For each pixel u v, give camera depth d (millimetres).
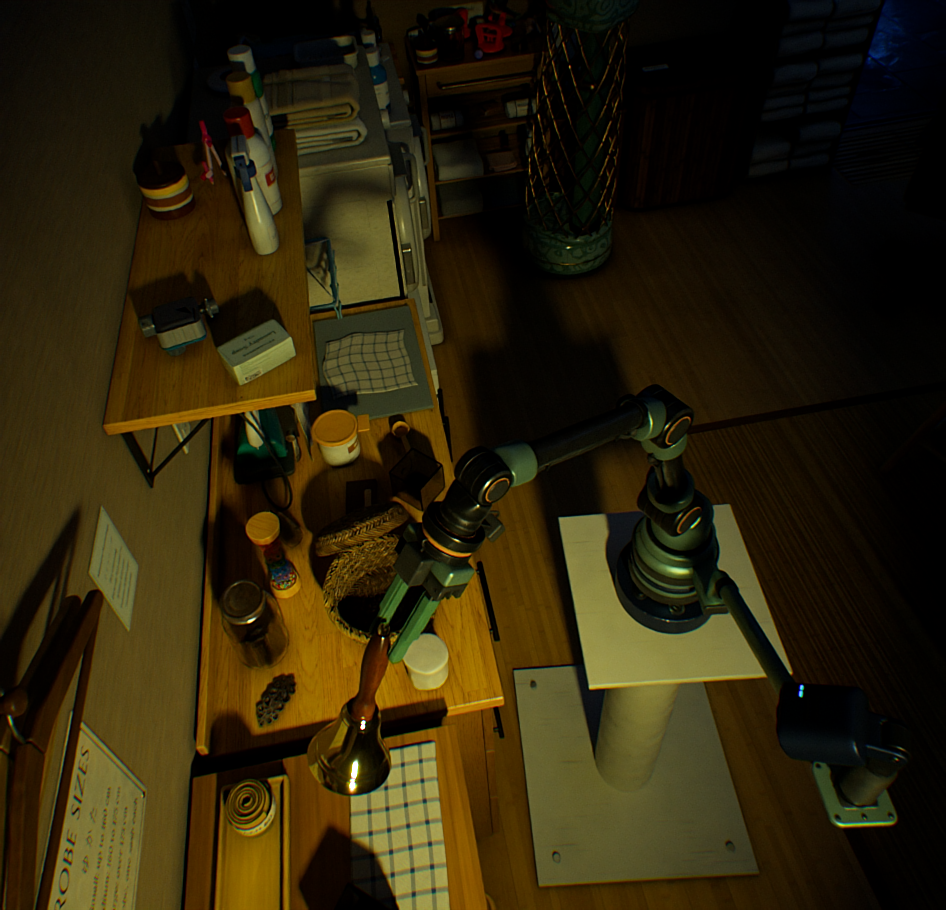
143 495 1268
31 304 980
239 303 1310
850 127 4086
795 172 3817
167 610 1291
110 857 946
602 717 1849
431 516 852
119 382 1200
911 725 2068
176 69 2115
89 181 1271
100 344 1192
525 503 2631
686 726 2090
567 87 3320
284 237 1432
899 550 2413
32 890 644
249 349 1172
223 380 1186
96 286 1218
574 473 2701
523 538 2538
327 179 1867
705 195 3719
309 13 3228
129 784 1030
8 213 962
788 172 3821
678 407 990
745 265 3395
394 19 3296
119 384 1197
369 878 1137
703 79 3306
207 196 1547
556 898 1862
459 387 3024
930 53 4560
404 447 1748
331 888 1134
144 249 1438
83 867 878
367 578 1522
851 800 804
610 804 1976
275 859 1159
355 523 1444
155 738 1149
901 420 2754
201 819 1209
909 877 1847
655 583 1328
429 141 3333
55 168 1137
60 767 861
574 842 1925
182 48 2251
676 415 982
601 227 3330
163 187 1450
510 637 2310
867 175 3784
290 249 1405
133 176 1526
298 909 1120
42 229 1053
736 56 3390
